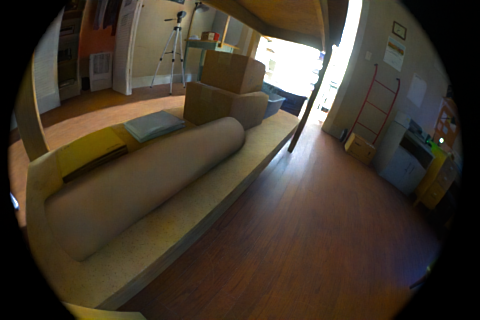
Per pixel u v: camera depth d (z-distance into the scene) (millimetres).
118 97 1298
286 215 617
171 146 254
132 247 183
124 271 147
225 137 354
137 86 1686
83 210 119
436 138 831
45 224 115
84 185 136
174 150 252
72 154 251
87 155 269
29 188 129
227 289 336
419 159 986
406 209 828
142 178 195
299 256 461
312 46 776
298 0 360
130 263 161
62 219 93
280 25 762
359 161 1380
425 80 723
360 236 559
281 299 323
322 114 3005
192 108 544
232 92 489
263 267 414
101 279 118
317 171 974
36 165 182
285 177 838
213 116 501
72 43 882
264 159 492
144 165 205
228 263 407
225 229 509
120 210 160
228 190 344
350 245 513
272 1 442
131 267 157
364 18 915
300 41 801
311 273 404
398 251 456
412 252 423
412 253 417
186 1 1405
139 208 188
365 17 898
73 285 79
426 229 602
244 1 510
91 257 135
